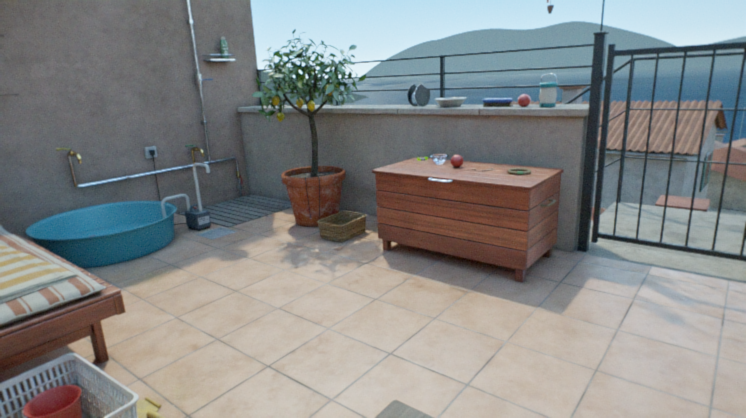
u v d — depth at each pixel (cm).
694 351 167.1
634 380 153.1
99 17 324.5
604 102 239.1
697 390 147.1
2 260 174.7
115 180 343.2
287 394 154.1
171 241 311.4
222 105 409.1
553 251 265.5
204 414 146.5
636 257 251.8
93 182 332.5
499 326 189.5
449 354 172.1
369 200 350.3
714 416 135.9
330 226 295.3
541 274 236.2
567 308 201.3
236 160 422.9
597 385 151.6
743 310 193.1
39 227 297.9
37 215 311.6
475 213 232.9
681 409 139.3
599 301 206.1
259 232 323.8
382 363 168.5
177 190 387.0
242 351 180.2
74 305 151.0
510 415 140.1
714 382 150.4
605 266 242.2
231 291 233.1
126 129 348.7
